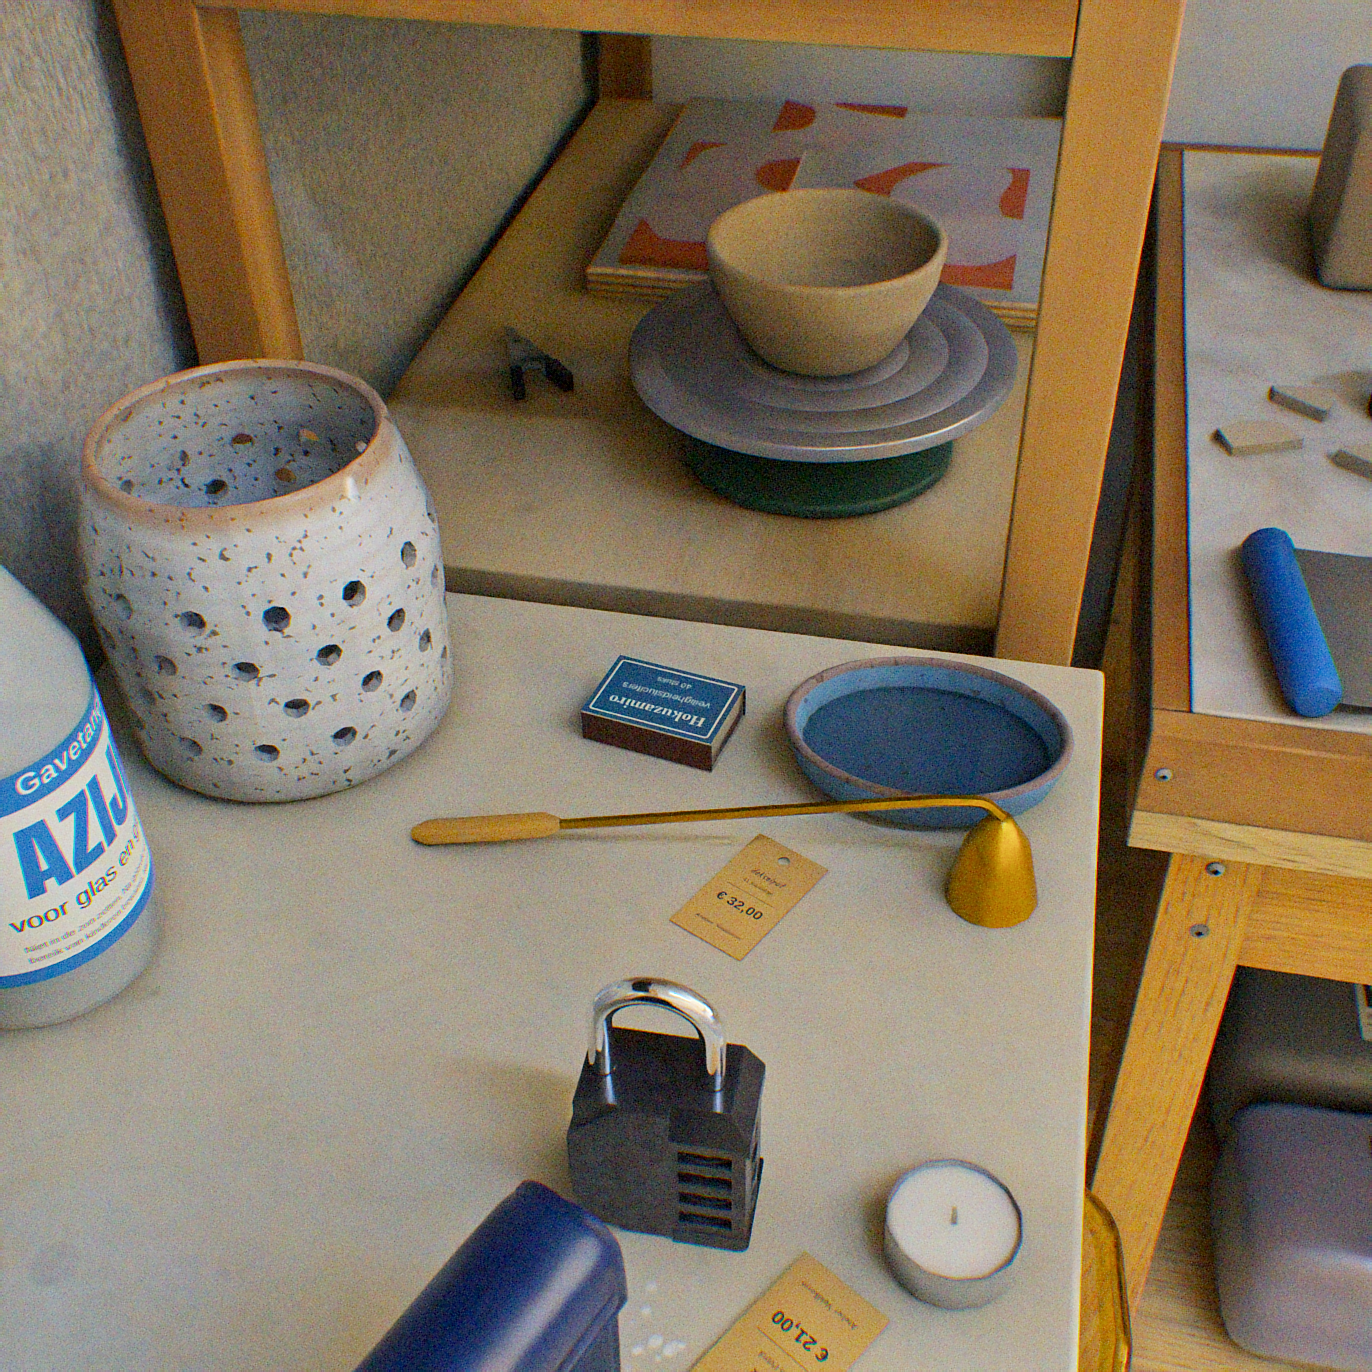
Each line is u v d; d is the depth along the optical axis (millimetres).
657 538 818
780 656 663
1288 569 781
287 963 542
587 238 1089
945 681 624
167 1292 452
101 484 539
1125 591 1434
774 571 794
